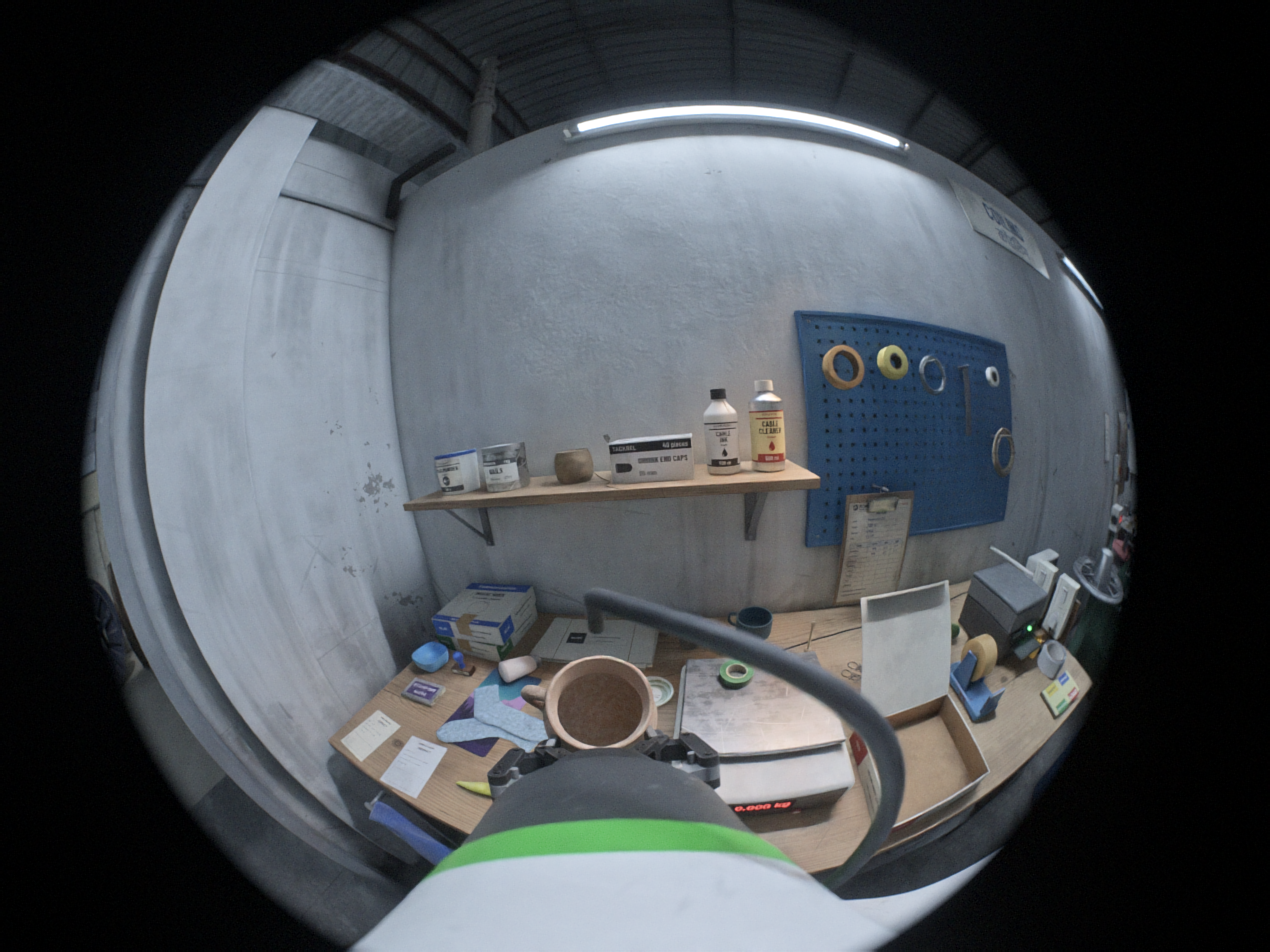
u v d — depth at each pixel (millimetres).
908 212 419
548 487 742
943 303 487
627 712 298
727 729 419
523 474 783
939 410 573
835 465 706
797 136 443
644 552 911
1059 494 381
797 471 602
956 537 642
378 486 945
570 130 561
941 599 393
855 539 685
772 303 663
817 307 632
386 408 975
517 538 1003
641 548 910
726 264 663
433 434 989
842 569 712
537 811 55
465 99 1030
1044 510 444
